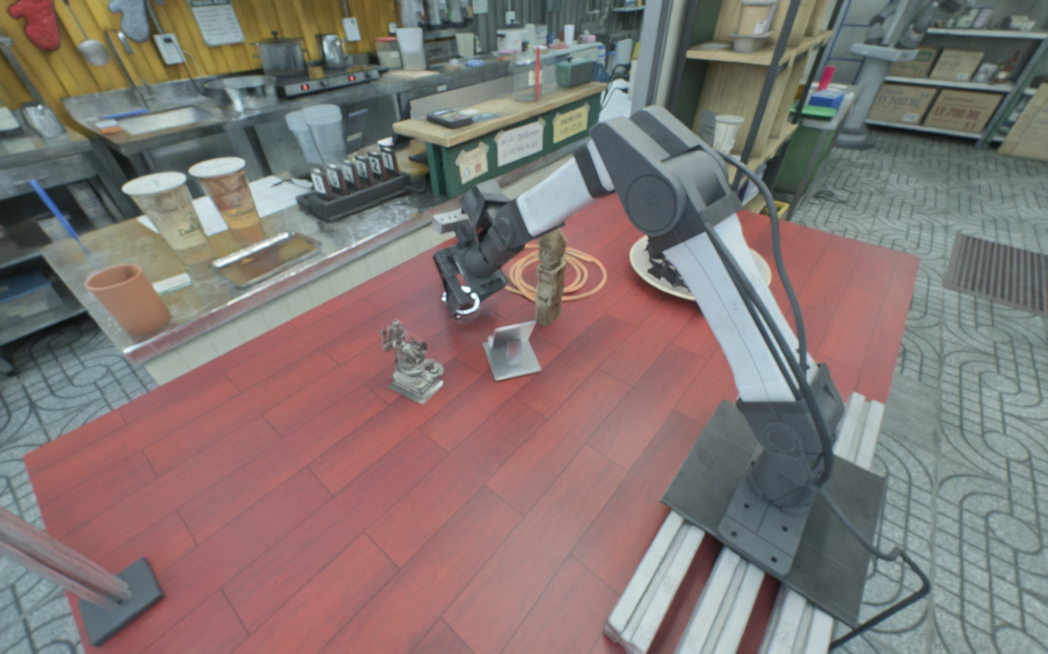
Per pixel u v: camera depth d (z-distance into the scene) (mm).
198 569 479
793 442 407
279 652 420
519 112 1176
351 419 638
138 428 629
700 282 422
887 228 2896
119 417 645
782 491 453
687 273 427
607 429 620
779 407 401
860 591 415
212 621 441
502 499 539
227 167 851
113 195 1930
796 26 1415
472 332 788
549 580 467
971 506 1408
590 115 1484
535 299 852
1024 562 1275
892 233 2841
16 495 1469
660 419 632
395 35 3161
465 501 538
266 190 1163
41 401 1792
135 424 634
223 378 705
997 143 4238
